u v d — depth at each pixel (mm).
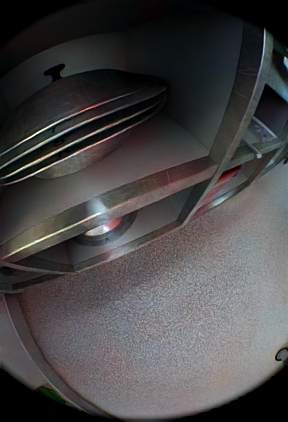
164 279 492
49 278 393
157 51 163
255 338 258
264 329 270
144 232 483
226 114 140
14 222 164
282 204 629
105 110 94
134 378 232
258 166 491
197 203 334
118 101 105
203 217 615
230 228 580
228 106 128
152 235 477
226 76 101
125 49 237
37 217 168
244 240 544
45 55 134
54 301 427
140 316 418
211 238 564
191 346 326
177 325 390
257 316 334
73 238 390
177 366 268
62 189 191
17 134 87
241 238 551
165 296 457
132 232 484
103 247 459
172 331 377
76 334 356
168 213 516
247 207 631
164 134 249
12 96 183
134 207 198
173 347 333
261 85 68
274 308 321
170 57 154
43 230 158
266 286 406
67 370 207
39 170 99
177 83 195
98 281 490
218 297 432
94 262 433
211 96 151
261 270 456
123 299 455
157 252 547
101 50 216
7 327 167
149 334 375
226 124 151
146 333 378
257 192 679
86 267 423
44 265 266
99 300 450
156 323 401
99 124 106
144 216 513
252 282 436
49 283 468
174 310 425
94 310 426
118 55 256
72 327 373
